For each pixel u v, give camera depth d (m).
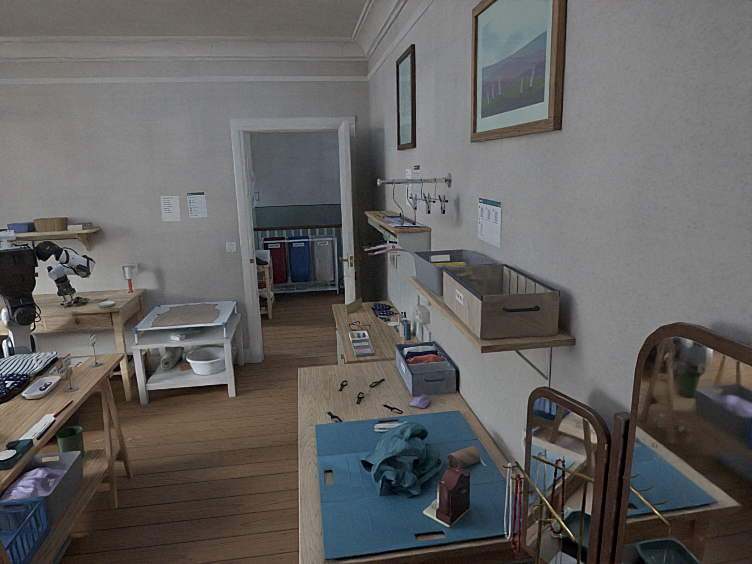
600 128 1.047
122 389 4.061
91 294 4.096
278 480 2.819
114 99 3.937
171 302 4.350
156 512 2.570
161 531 2.431
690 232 0.819
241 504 2.621
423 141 2.518
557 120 1.195
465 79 1.850
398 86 2.965
